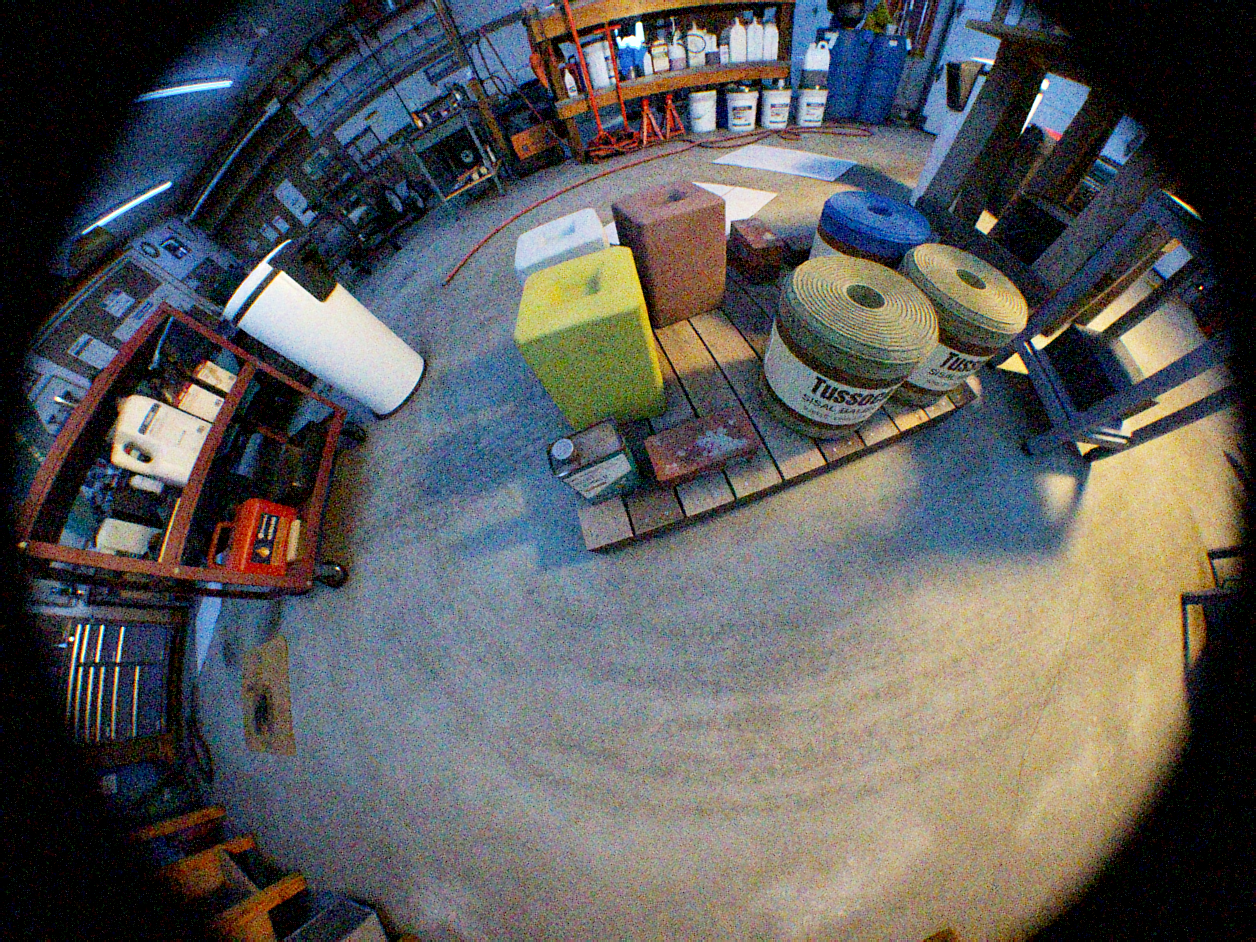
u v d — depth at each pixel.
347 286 2.600
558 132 2.972
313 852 0.382
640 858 0.351
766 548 0.545
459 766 0.484
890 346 0.262
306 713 0.605
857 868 0.250
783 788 0.362
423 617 0.651
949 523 0.456
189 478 0.344
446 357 1.058
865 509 0.519
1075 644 0.261
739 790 0.379
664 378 0.603
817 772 0.359
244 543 0.535
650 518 0.500
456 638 0.611
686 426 0.486
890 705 0.371
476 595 0.643
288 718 0.606
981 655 0.343
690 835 0.357
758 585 0.523
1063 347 0.322
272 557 0.614
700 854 0.336
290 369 1.421
